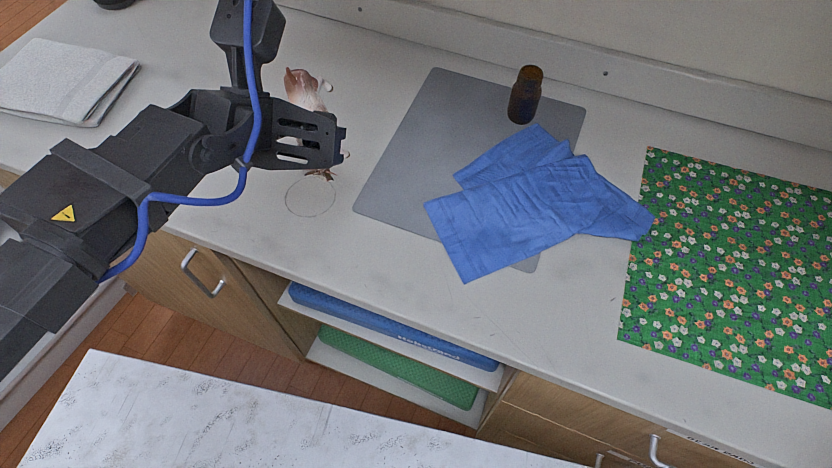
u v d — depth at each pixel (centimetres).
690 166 75.6
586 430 78.7
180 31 92.0
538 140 77.9
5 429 136.7
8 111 79.7
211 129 36.7
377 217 70.5
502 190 71.0
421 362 99.6
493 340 61.4
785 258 67.4
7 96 78.5
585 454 92.5
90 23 92.9
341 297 66.2
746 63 72.9
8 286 25.9
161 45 89.9
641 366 59.8
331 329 132.9
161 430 63.2
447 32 86.1
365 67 87.3
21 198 28.3
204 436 62.9
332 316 104.1
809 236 69.2
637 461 81.9
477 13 83.0
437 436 62.9
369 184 73.5
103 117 80.2
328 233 69.4
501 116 80.8
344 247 68.2
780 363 60.0
